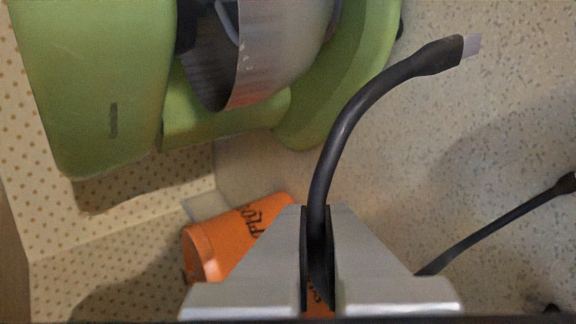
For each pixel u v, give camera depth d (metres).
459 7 0.347
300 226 0.134
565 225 0.309
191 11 0.341
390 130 0.452
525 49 0.307
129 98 0.358
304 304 0.124
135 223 0.959
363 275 0.100
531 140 0.318
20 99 0.738
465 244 0.309
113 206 0.912
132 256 0.861
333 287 0.122
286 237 0.123
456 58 0.169
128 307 0.741
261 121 0.579
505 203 0.348
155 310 0.735
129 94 0.352
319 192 0.138
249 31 0.319
